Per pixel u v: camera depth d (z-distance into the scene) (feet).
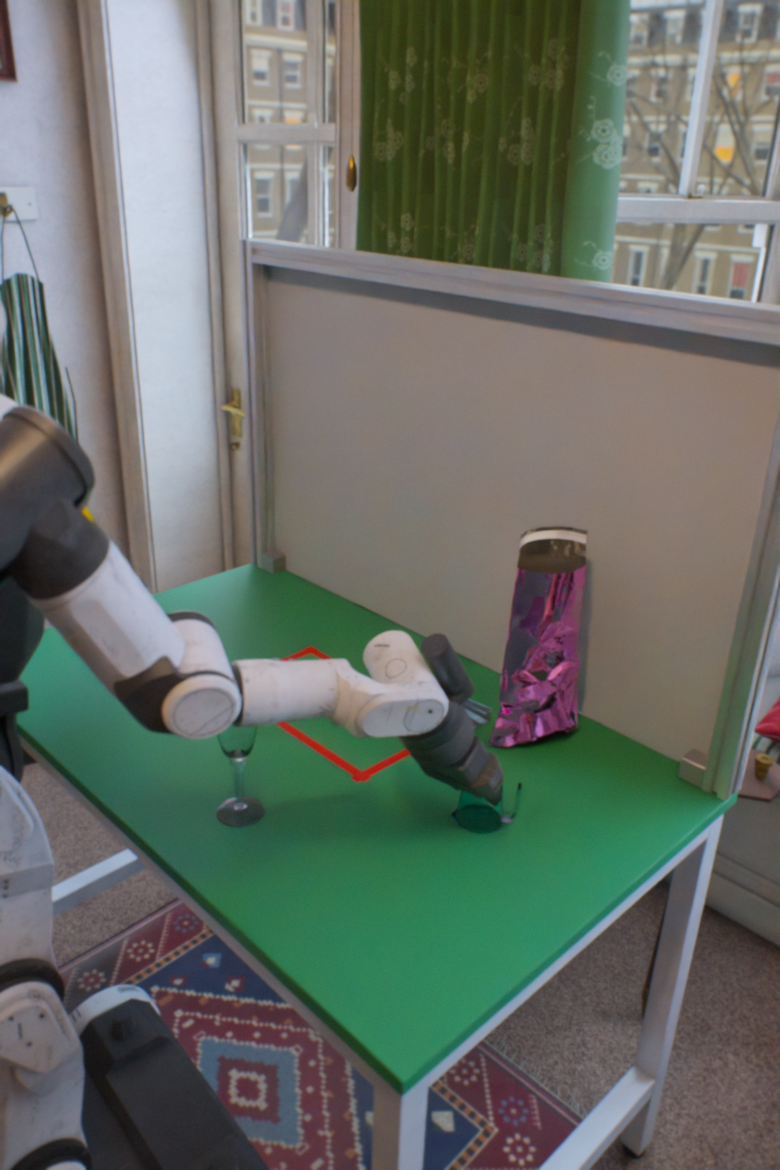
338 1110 5.781
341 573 6.302
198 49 8.191
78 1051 4.158
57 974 3.989
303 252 5.493
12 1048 3.835
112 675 2.947
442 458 5.327
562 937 3.631
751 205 6.505
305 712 3.364
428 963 3.495
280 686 3.290
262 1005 6.479
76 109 8.104
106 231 8.366
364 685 3.373
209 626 3.300
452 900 3.795
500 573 5.250
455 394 5.121
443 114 5.173
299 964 3.473
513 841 4.134
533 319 4.616
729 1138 5.708
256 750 4.706
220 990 6.583
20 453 2.522
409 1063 3.108
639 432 4.365
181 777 4.486
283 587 6.477
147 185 8.275
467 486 5.247
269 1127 5.670
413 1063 3.108
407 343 5.274
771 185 6.678
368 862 3.985
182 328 8.985
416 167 5.436
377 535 5.924
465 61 5.031
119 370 8.889
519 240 5.088
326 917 3.691
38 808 8.358
